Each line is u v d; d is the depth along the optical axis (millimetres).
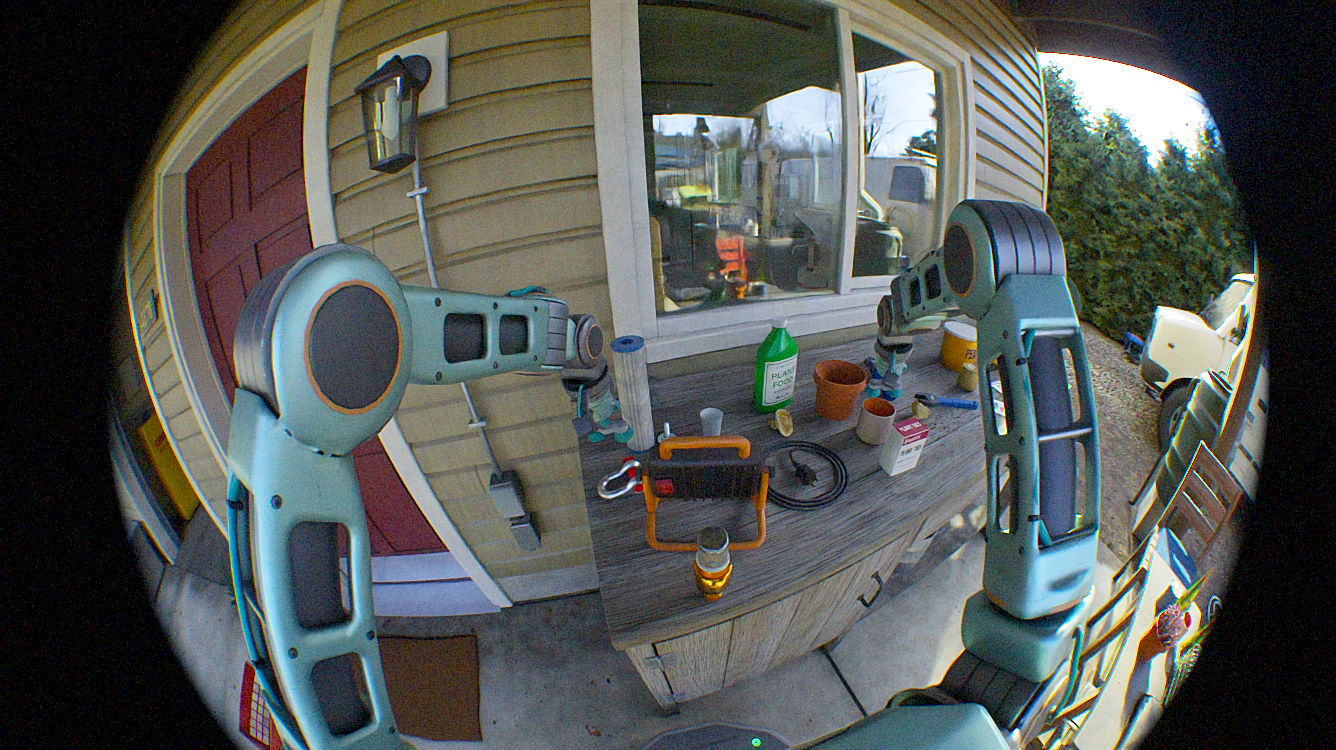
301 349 84
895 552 623
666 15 1488
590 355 430
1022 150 1009
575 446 964
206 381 407
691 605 449
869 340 1051
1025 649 105
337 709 57
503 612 1137
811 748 119
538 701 826
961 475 601
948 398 826
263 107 263
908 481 616
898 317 451
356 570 105
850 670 891
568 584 1225
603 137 629
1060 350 158
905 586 969
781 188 3505
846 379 852
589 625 1130
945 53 714
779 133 3419
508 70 499
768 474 523
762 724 770
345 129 401
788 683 893
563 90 571
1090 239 3342
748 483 520
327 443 100
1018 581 132
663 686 600
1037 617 110
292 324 79
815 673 910
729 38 1860
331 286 96
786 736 717
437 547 1137
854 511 574
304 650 55
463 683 815
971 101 814
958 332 951
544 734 715
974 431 717
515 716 754
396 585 1131
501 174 601
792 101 3015
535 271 717
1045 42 622
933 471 628
